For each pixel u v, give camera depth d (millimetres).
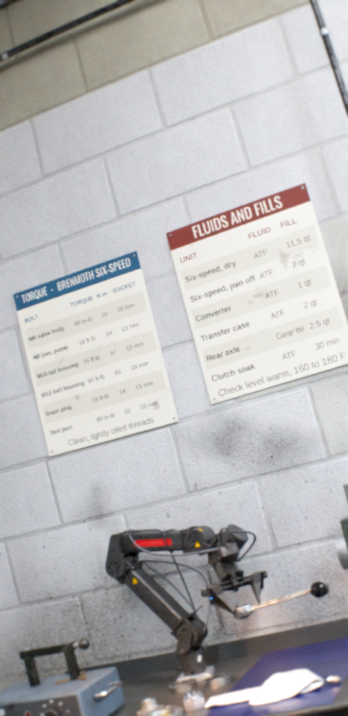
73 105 2682
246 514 2448
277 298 2436
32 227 2714
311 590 2024
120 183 2617
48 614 2648
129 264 2592
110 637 2576
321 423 2386
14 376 2716
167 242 2558
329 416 2378
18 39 2761
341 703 1714
